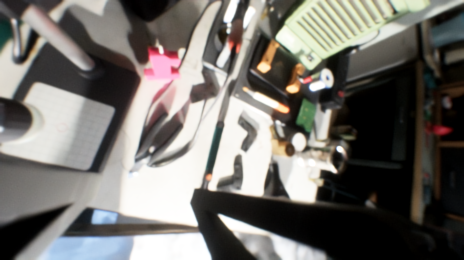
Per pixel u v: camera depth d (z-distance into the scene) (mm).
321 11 264
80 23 194
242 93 290
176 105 243
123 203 204
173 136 228
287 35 328
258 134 304
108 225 301
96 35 202
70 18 190
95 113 186
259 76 301
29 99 159
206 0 279
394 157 914
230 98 286
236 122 289
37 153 159
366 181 1415
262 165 309
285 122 334
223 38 252
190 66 257
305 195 358
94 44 200
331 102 374
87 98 183
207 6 274
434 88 1021
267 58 285
